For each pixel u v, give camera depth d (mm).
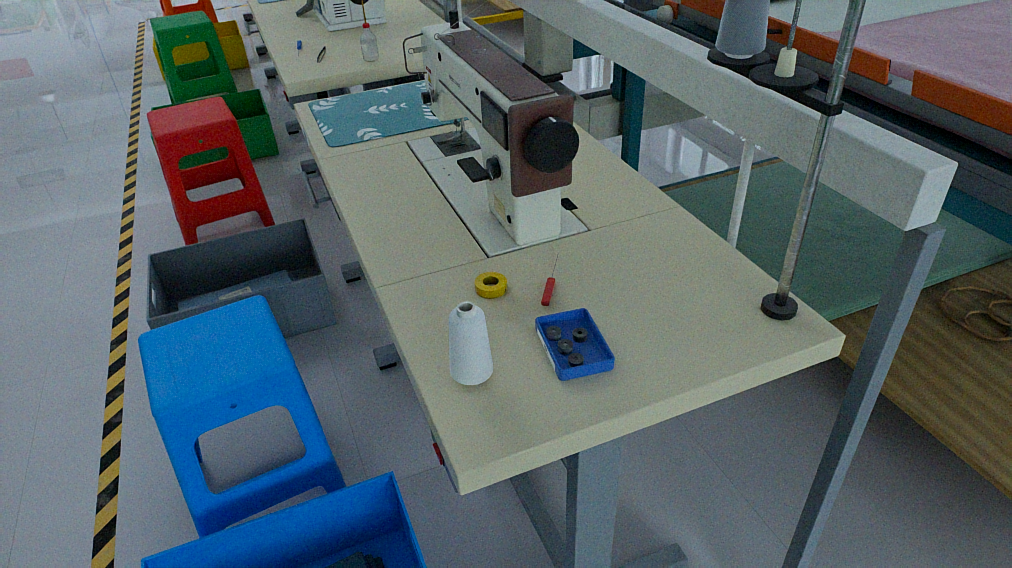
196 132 2328
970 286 1822
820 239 2024
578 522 1168
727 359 874
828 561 1448
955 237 2002
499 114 998
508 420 807
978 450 1410
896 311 872
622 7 2027
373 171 1342
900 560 1443
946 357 1631
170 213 2780
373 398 1892
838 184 879
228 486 1673
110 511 1629
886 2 1891
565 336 919
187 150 2339
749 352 882
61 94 3967
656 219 1153
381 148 1426
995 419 1473
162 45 3337
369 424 1815
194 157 3038
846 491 1584
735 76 1016
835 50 1389
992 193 1132
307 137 1506
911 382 1571
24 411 1911
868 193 838
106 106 3780
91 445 1799
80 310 2278
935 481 1595
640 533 1521
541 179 1025
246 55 4163
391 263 1082
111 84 4068
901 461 1645
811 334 905
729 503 1572
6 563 1531
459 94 1174
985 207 1155
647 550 1487
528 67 2321
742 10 833
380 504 1476
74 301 2320
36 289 2388
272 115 3570
